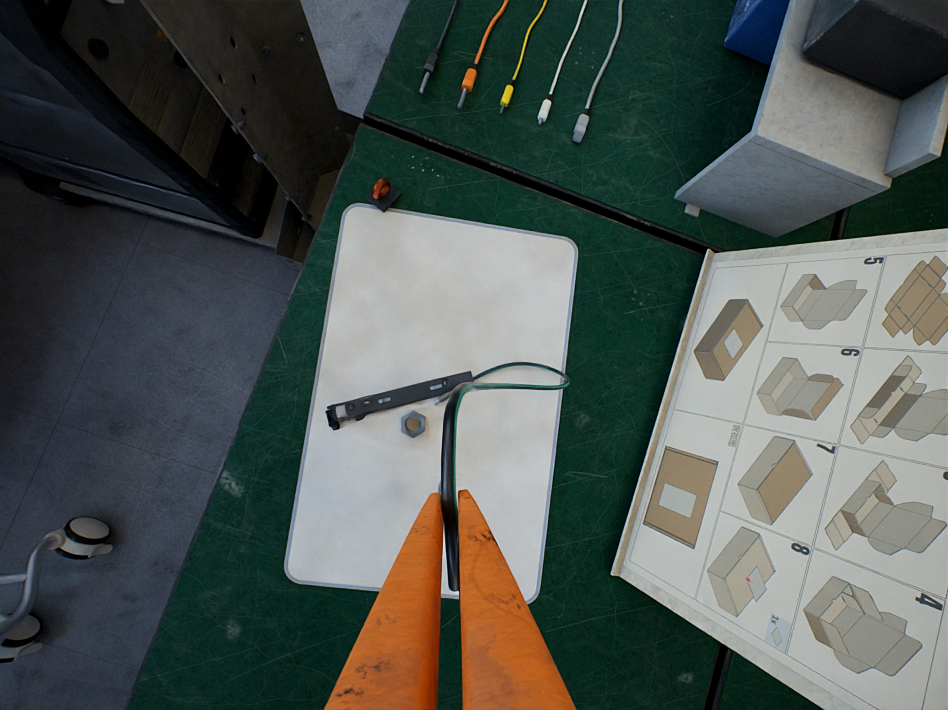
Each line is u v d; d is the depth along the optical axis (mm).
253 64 787
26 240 1273
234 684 522
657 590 511
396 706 69
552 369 562
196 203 1029
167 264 1303
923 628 342
